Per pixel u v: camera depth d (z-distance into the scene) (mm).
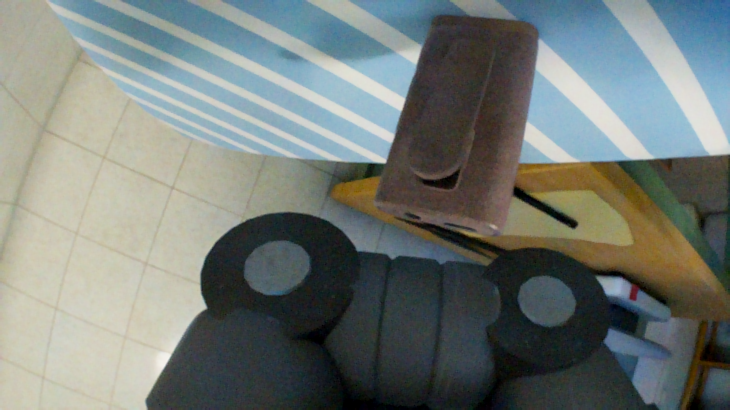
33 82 490
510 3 125
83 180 679
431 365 52
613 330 657
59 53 551
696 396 2181
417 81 137
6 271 587
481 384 51
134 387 699
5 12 307
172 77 280
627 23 109
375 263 59
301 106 267
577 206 491
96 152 693
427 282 56
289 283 54
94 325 673
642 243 531
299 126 304
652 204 456
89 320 669
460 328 51
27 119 526
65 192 660
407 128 132
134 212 727
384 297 55
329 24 171
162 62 258
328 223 63
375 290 54
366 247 958
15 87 429
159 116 391
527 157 232
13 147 504
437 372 51
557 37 131
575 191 450
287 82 239
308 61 208
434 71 135
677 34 102
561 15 120
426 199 122
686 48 105
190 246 778
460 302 53
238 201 828
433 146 115
